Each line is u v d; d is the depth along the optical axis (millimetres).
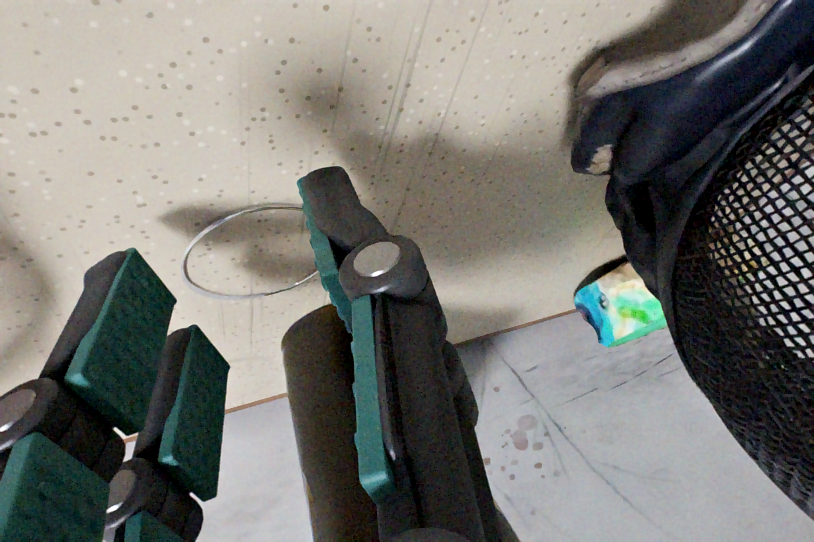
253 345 253
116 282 118
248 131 142
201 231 167
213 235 173
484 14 139
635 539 350
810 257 594
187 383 130
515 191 226
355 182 178
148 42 111
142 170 139
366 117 155
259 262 196
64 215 141
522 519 339
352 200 116
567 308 417
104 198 142
